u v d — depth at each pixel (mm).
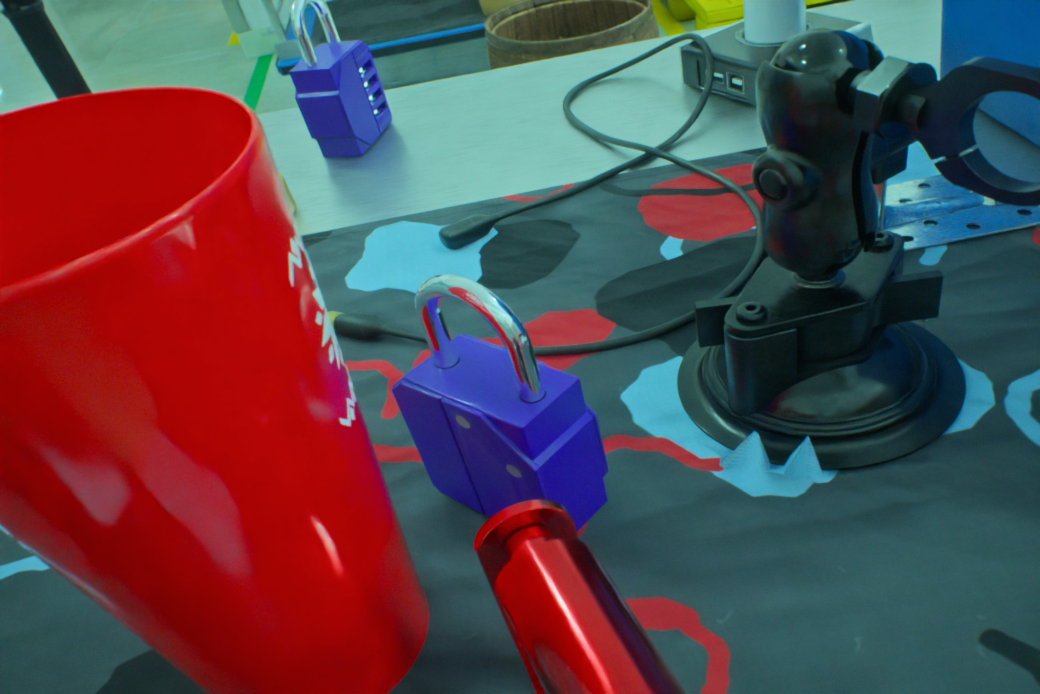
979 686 212
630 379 320
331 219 457
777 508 263
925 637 224
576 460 250
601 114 508
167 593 176
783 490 268
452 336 358
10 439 139
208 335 144
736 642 231
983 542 243
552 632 168
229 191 141
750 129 464
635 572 254
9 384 131
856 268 275
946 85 200
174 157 191
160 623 185
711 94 506
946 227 361
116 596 178
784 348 267
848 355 278
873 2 580
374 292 394
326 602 198
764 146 446
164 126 186
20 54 3673
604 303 360
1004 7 390
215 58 3208
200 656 197
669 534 262
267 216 152
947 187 385
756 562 250
